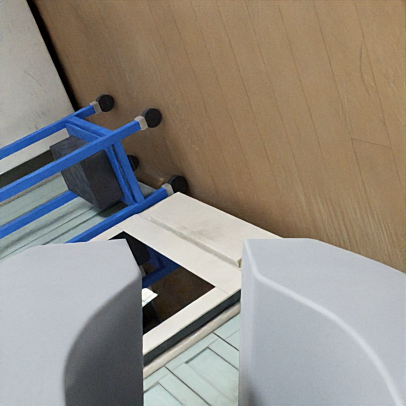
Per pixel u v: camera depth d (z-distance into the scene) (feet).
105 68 9.622
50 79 10.790
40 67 10.676
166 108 8.660
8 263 0.344
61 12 9.934
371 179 6.019
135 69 8.843
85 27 9.492
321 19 5.541
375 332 0.258
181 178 9.170
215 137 7.977
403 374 0.230
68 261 0.346
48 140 10.935
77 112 9.677
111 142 8.536
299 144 6.656
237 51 6.744
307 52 5.885
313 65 5.905
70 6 9.561
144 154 9.999
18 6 10.351
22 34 10.450
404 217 5.905
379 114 5.531
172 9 7.361
